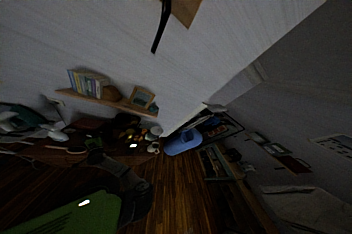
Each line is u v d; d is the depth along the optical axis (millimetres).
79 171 922
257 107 1758
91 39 375
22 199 659
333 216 707
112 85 522
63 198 728
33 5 293
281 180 1098
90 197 165
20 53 389
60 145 542
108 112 768
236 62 521
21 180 719
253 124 1670
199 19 359
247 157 1500
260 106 1720
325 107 1088
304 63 973
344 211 677
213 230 1072
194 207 1173
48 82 504
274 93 1627
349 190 775
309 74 1071
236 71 570
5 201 624
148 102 614
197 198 1286
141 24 354
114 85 562
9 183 684
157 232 846
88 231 118
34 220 126
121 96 591
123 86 575
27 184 718
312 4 357
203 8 336
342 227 667
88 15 322
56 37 359
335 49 709
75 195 769
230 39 425
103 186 869
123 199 283
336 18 561
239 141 1731
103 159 403
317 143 1014
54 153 501
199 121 2212
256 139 1336
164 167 1428
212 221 1143
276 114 1454
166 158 1589
